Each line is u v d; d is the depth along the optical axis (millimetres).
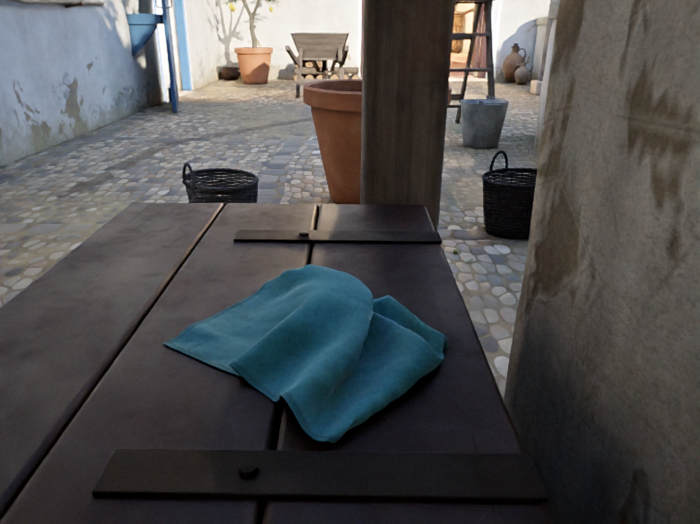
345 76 7255
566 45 577
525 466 297
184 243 606
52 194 2420
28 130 3132
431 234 629
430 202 837
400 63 762
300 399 324
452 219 2142
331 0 7303
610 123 471
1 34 2881
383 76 769
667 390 386
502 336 1334
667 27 388
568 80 571
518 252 1832
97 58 3966
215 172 2036
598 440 493
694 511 355
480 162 3048
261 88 6562
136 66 4678
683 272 369
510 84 7228
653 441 404
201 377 376
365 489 282
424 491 281
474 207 2286
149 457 302
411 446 315
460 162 3045
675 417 377
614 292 463
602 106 488
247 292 496
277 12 7367
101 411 342
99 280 517
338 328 388
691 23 361
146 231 641
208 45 7000
